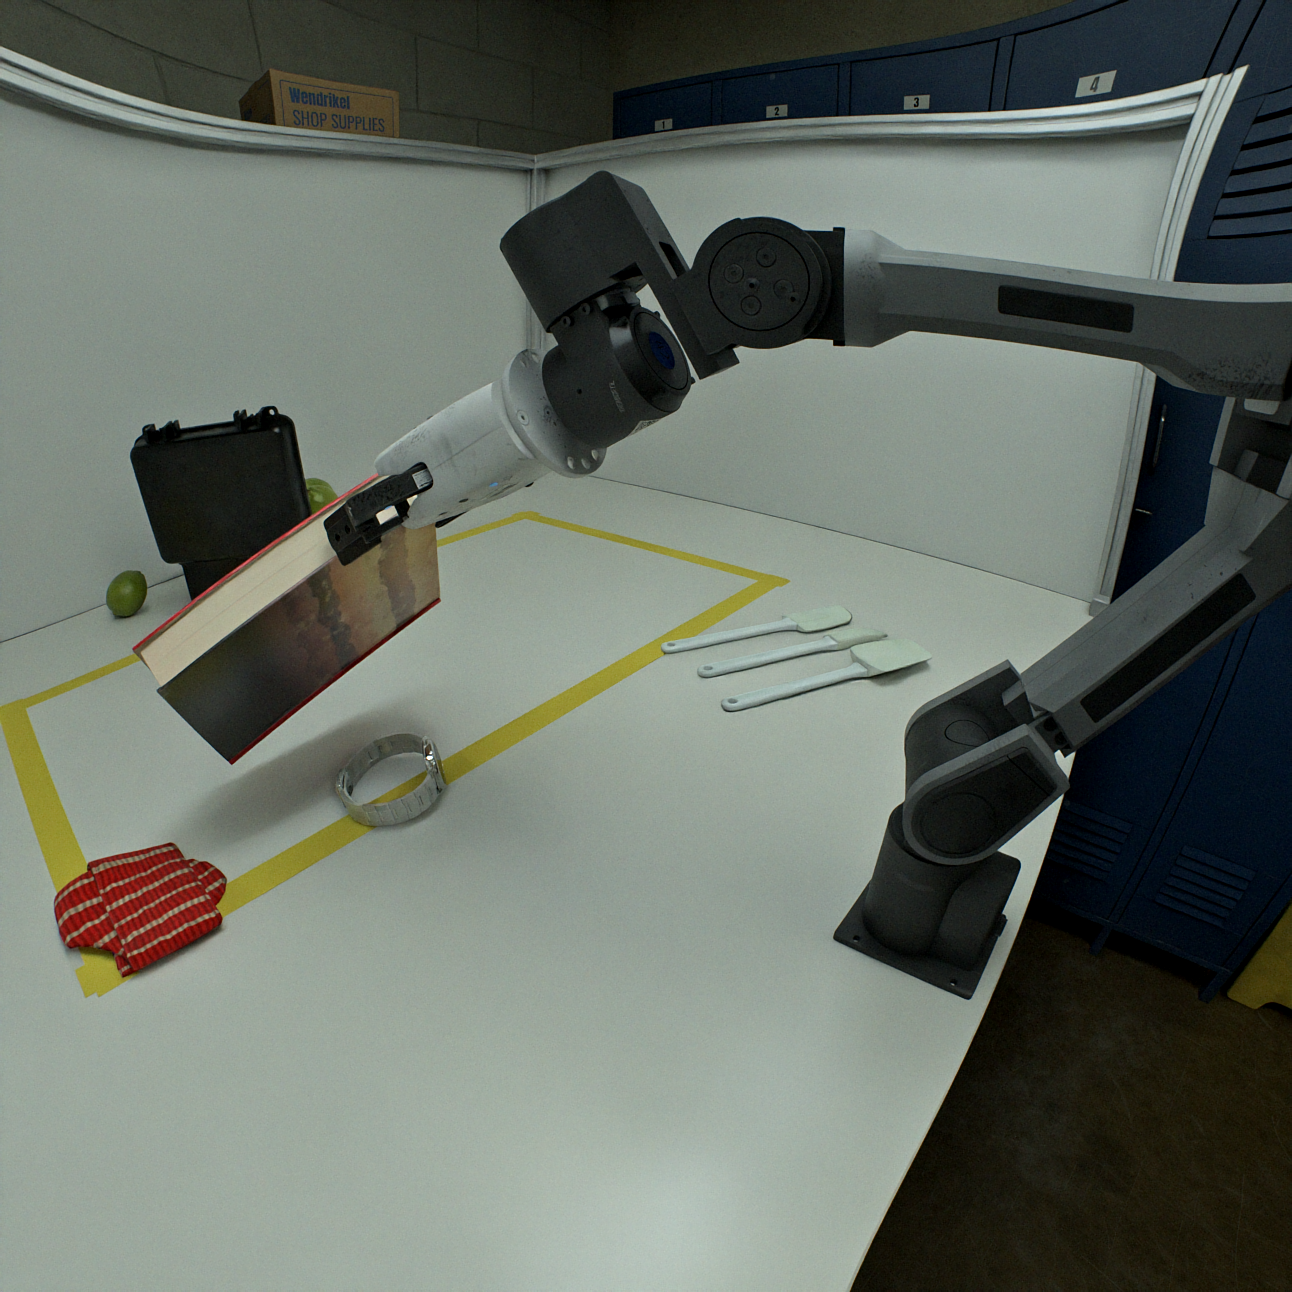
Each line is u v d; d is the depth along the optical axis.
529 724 0.645
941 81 0.987
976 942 0.377
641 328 0.317
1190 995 1.248
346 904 0.440
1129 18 0.818
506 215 1.251
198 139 0.763
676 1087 0.334
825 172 0.937
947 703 0.393
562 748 0.613
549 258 0.296
